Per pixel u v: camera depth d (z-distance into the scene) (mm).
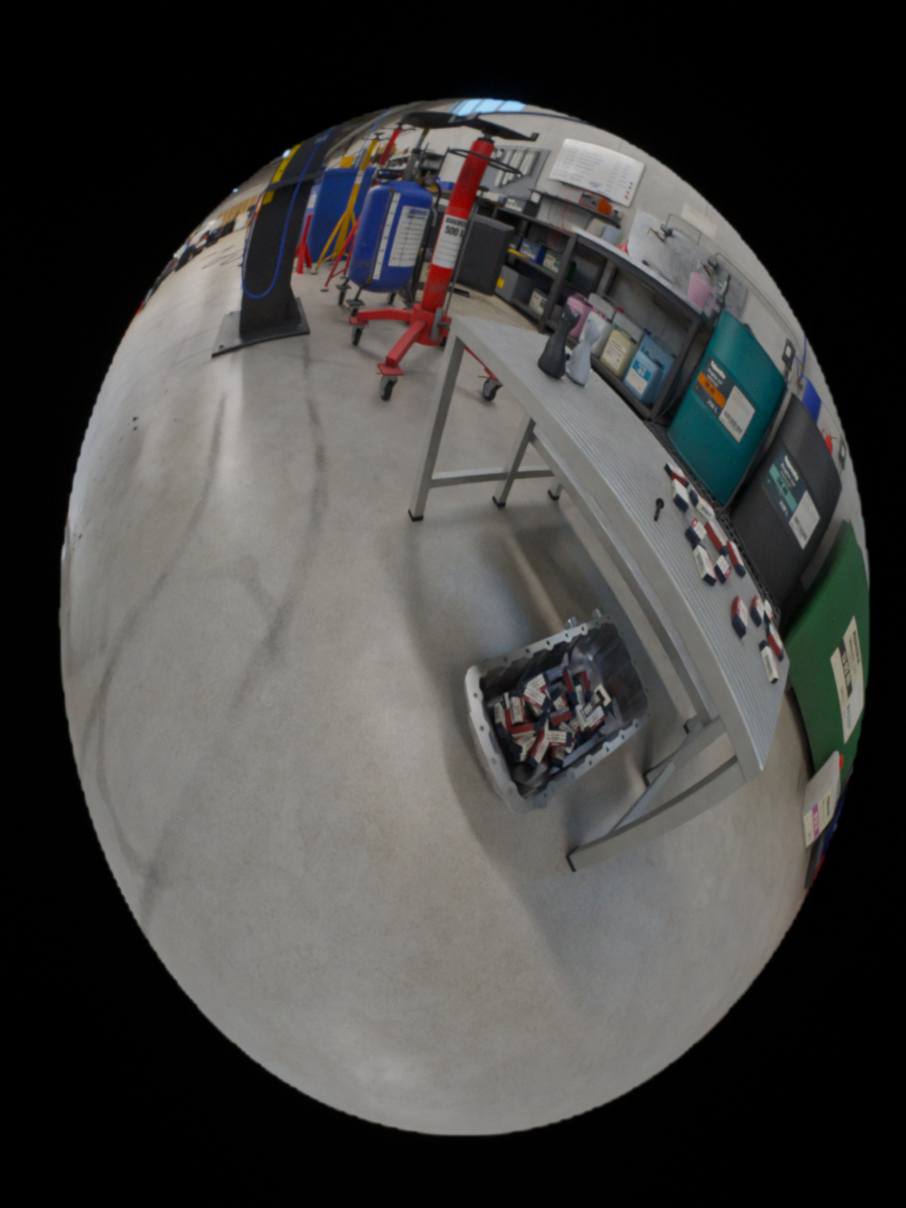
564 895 584
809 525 1022
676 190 1031
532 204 2202
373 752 623
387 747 636
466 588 881
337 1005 371
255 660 623
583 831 662
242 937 369
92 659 413
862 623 573
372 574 813
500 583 925
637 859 656
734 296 1272
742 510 1465
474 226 2065
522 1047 396
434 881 542
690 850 696
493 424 1346
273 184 601
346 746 611
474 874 567
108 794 317
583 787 714
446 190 2603
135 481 684
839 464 708
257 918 402
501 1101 298
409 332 1167
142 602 558
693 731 749
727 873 679
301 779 553
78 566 446
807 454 901
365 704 662
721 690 323
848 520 875
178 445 811
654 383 1843
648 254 1783
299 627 690
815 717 1019
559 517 1163
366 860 525
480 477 960
